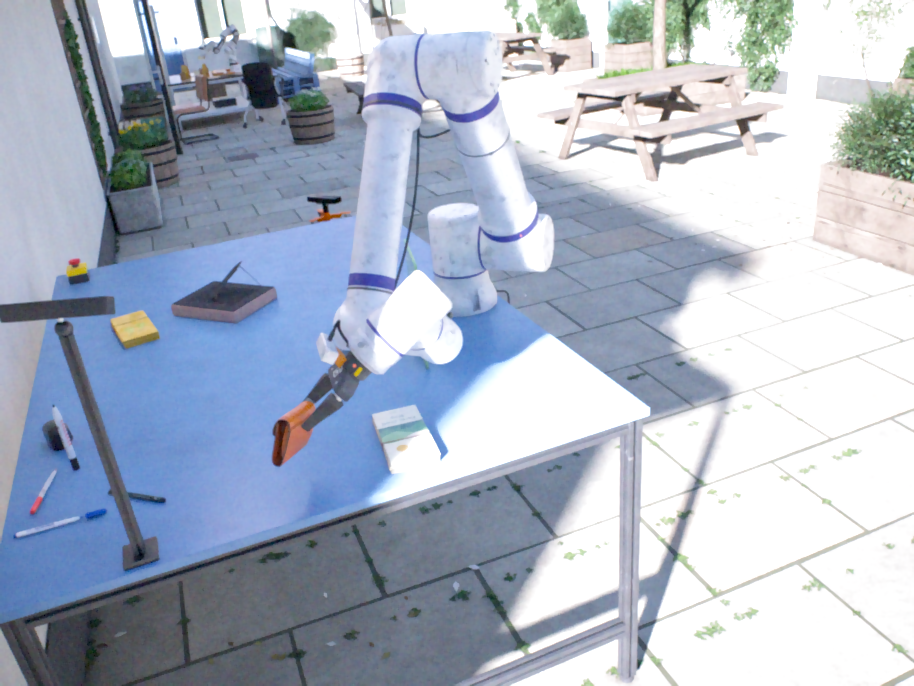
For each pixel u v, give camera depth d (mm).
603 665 2051
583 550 2464
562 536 2540
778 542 2415
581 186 6515
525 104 10774
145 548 1335
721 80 6996
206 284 2594
